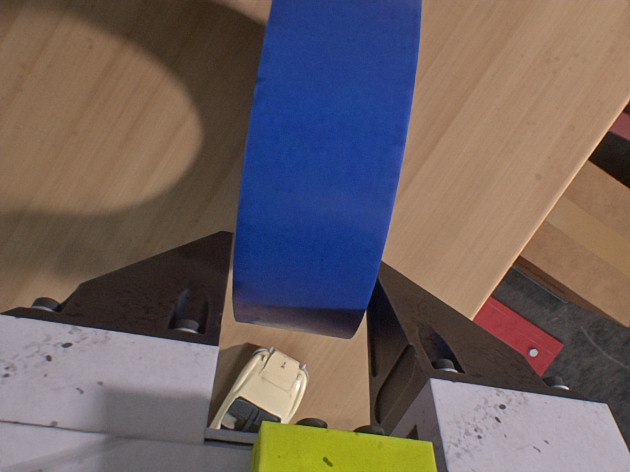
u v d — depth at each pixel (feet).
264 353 0.786
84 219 0.789
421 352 0.400
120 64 0.762
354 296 0.449
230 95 0.768
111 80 0.764
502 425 0.347
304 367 0.792
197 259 0.459
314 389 0.822
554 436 0.351
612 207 2.871
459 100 0.770
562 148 0.778
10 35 0.756
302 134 0.394
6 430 0.265
